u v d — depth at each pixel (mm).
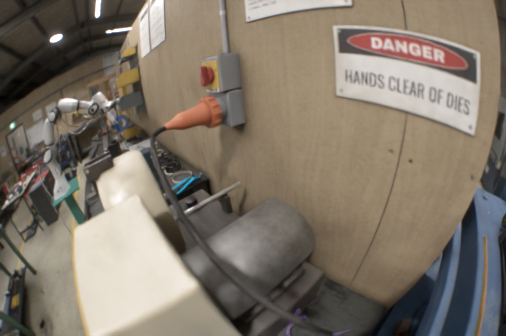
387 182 370
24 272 619
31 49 1464
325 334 214
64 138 3250
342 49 319
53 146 887
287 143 542
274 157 602
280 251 358
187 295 153
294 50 400
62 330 479
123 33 5046
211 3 494
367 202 426
